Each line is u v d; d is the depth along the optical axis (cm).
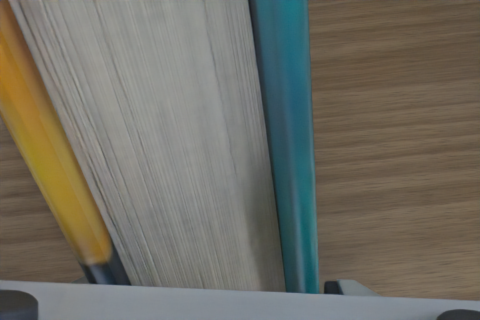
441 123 34.8
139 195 13.1
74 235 12.3
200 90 11.5
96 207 12.8
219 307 10.7
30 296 10.2
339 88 35.6
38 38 10.2
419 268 32.6
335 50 36.3
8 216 34.2
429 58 36.0
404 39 36.4
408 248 32.9
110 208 13.3
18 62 9.6
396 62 36.0
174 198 13.3
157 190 13.0
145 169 12.6
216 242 14.7
